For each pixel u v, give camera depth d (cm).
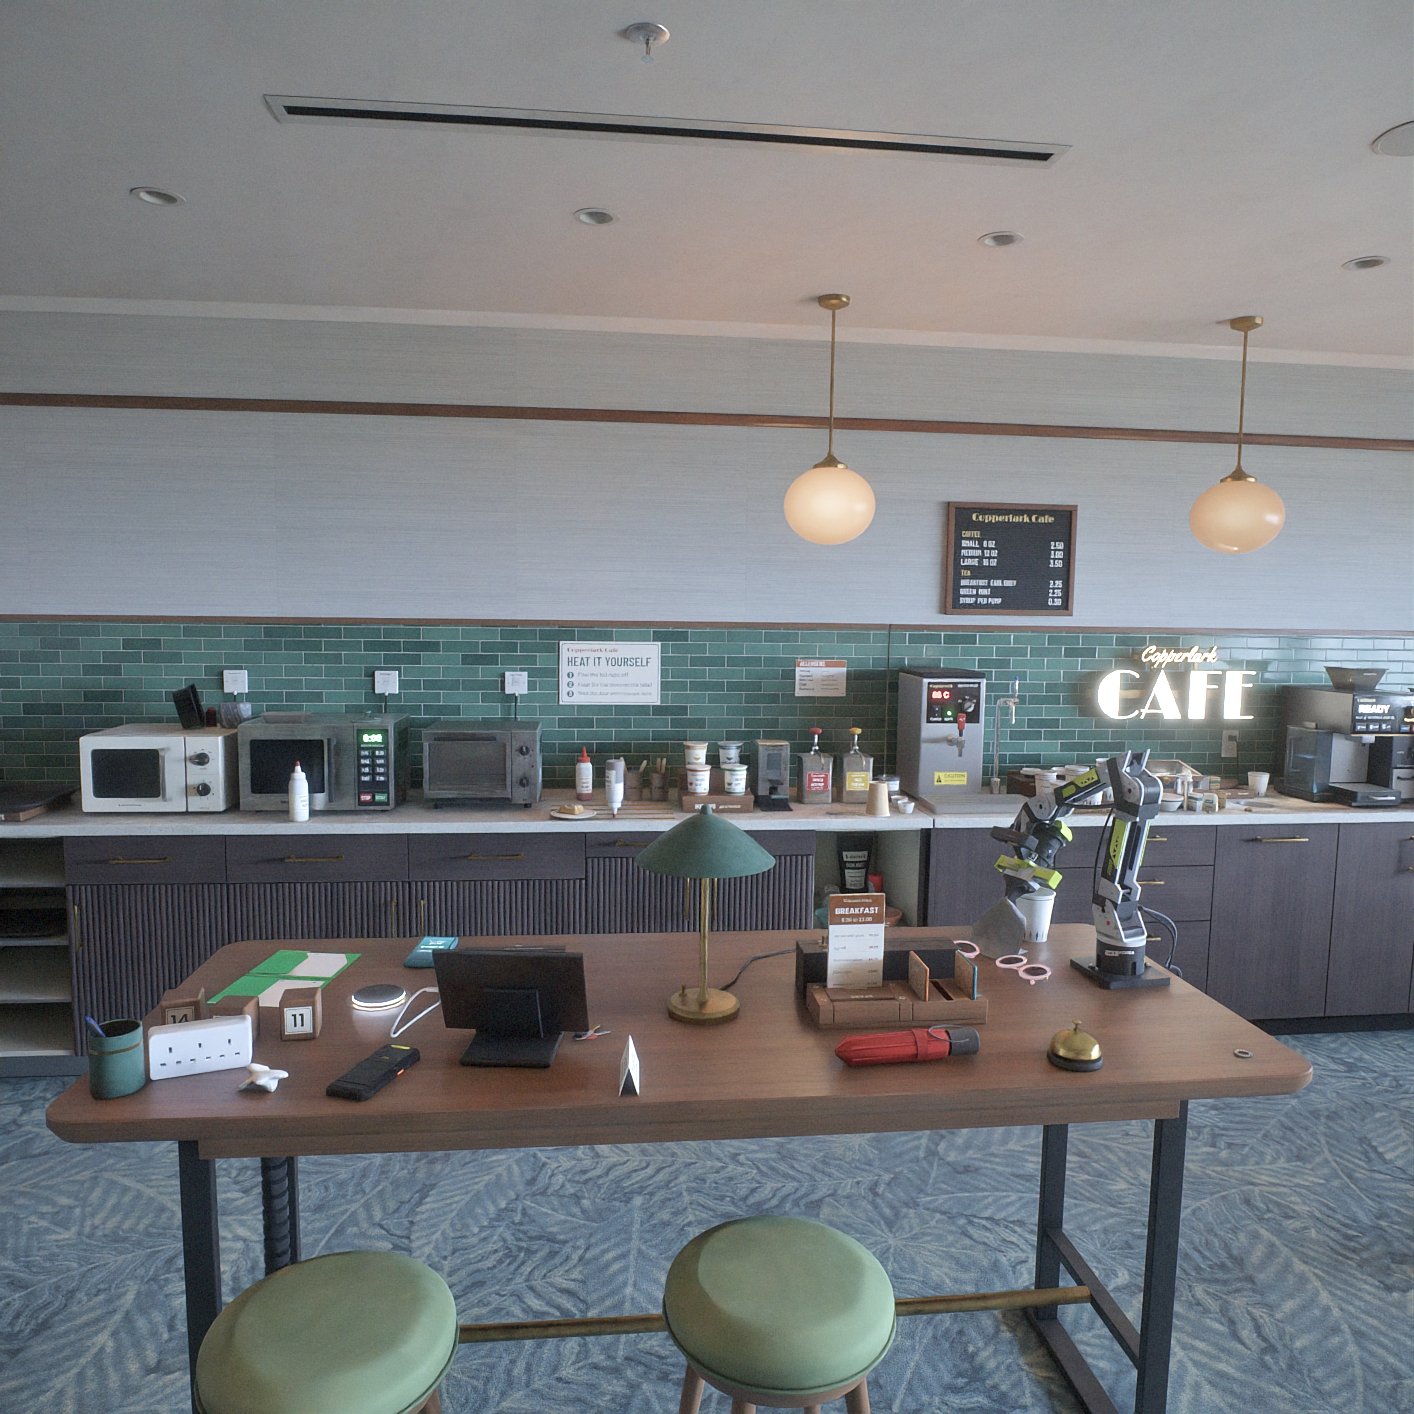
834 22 189.0
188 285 352.4
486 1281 244.2
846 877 408.1
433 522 391.5
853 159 247.7
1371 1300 239.4
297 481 384.8
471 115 226.8
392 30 193.2
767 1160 300.5
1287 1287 244.3
